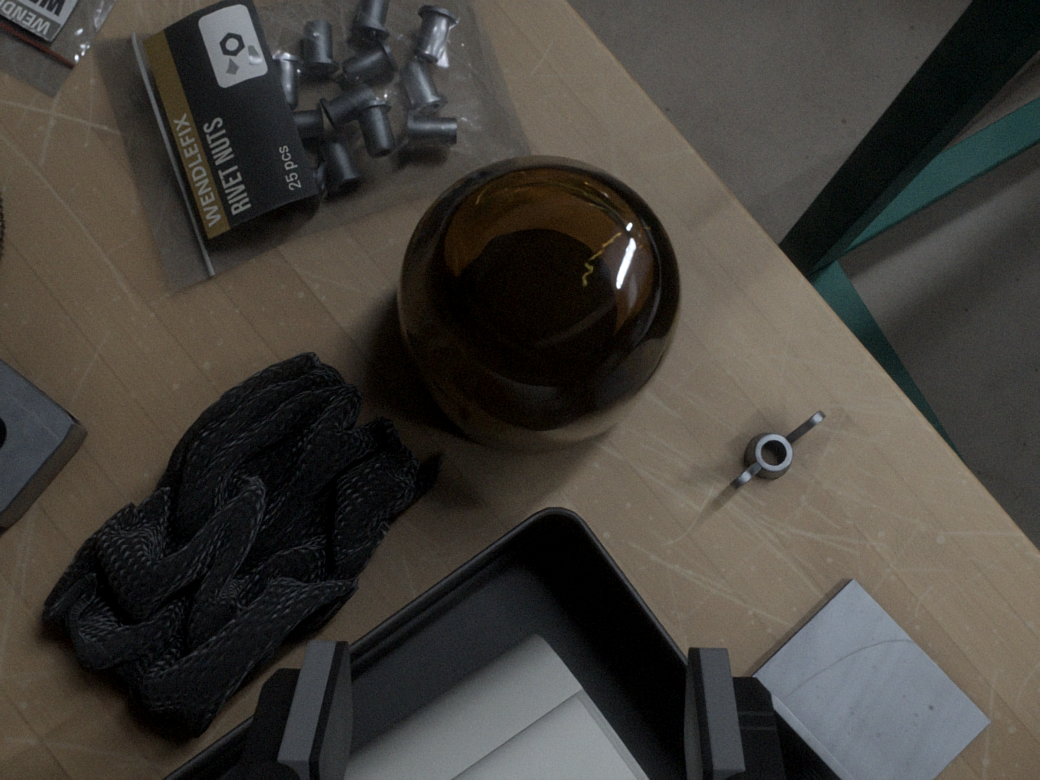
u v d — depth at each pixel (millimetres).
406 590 497
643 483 506
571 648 494
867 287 1501
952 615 503
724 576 502
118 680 489
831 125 1525
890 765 492
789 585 502
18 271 508
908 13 1546
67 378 503
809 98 1528
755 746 269
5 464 478
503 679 450
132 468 500
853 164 1126
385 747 448
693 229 519
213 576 467
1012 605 504
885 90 1533
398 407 506
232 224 497
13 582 493
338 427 478
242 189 495
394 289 512
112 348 505
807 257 1318
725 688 277
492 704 445
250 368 506
